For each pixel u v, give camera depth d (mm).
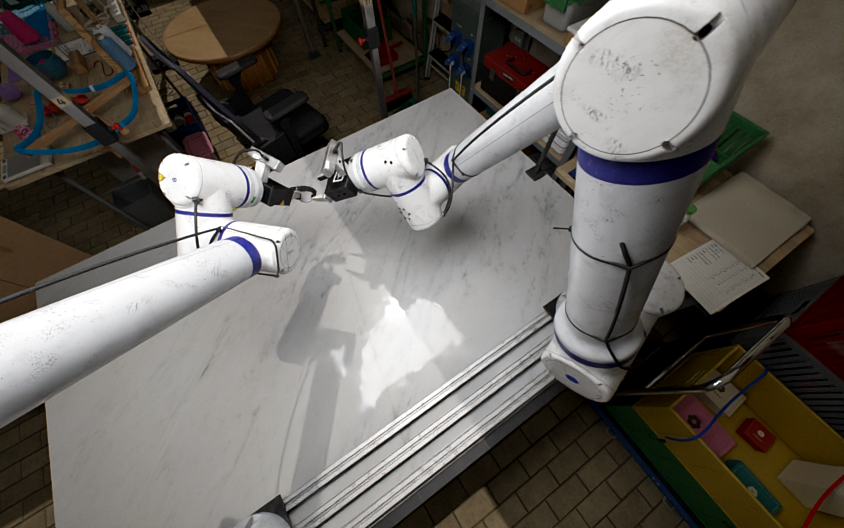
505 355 913
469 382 884
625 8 188
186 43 2390
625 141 243
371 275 1044
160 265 416
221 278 473
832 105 997
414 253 1075
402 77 2745
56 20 1808
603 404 1415
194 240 585
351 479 792
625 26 193
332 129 2484
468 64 1935
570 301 513
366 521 729
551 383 875
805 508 1053
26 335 275
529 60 1572
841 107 984
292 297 1019
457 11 1784
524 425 1517
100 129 1071
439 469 795
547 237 1084
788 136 1117
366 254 1080
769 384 1072
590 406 1544
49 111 1506
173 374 924
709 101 191
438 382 887
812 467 1043
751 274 1063
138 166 1236
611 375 592
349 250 1089
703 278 1063
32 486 1478
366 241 1103
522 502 1388
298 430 846
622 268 371
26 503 1449
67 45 1793
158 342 968
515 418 843
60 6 1244
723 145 1207
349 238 1111
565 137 1448
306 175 1250
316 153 1302
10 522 1419
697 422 1146
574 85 239
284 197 773
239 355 941
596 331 507
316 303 1006
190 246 589
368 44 1306
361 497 775
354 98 2648
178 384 910
